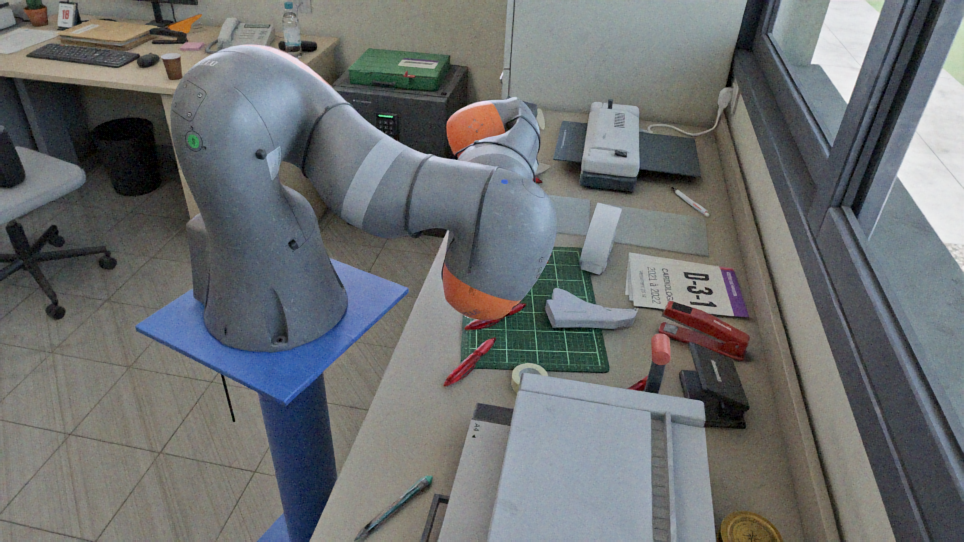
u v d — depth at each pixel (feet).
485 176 2.929
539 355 3.608
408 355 3.582
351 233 9.872
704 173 5.484
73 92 10.973
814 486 2.746
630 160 5.015
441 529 2.574
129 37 8.963
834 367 2.939
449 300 3.154
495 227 2.888
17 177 7.540
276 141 3.040
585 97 6.348
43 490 6.107
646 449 2.631
